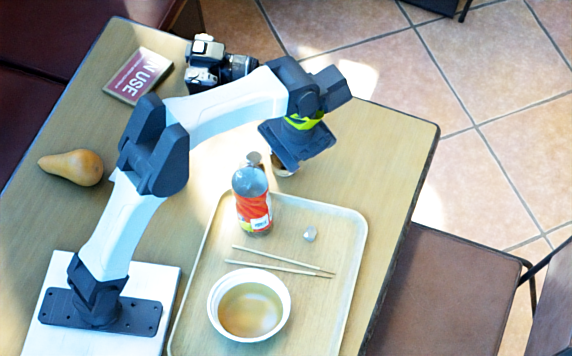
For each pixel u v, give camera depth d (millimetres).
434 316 1828
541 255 2490
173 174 1158
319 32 2647
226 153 1597
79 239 1470
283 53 2588
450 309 1843
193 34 2256
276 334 1471
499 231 2494
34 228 1462
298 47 2608
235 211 1548
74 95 1579
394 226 1608
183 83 1638
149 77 1615
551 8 2889
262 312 1474
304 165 1621
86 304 1330
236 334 1447
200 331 1445
